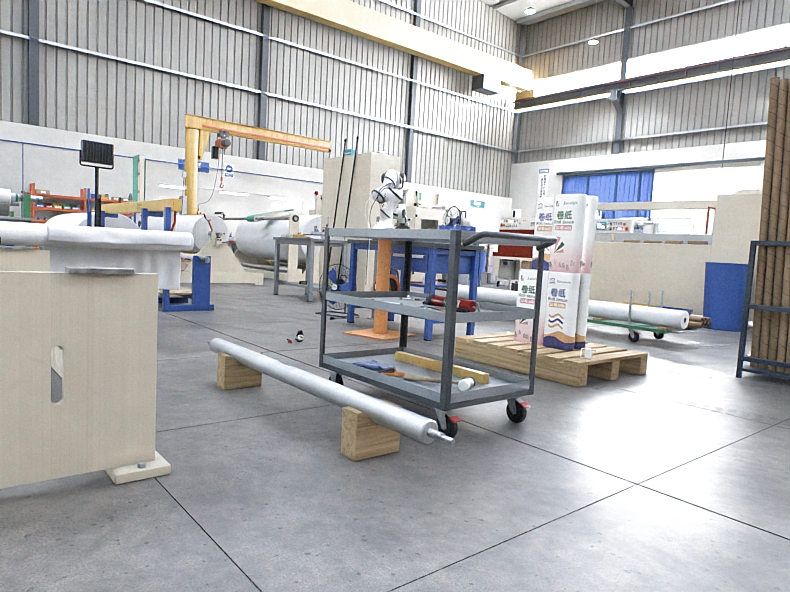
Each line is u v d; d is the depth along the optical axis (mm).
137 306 1748
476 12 23240
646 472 2048
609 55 22074
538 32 24553
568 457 2158
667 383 3586
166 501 1618
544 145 24370
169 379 2991
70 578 1236
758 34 18143
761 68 17960
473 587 1286
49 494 1621
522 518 1637
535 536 1536
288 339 4264
